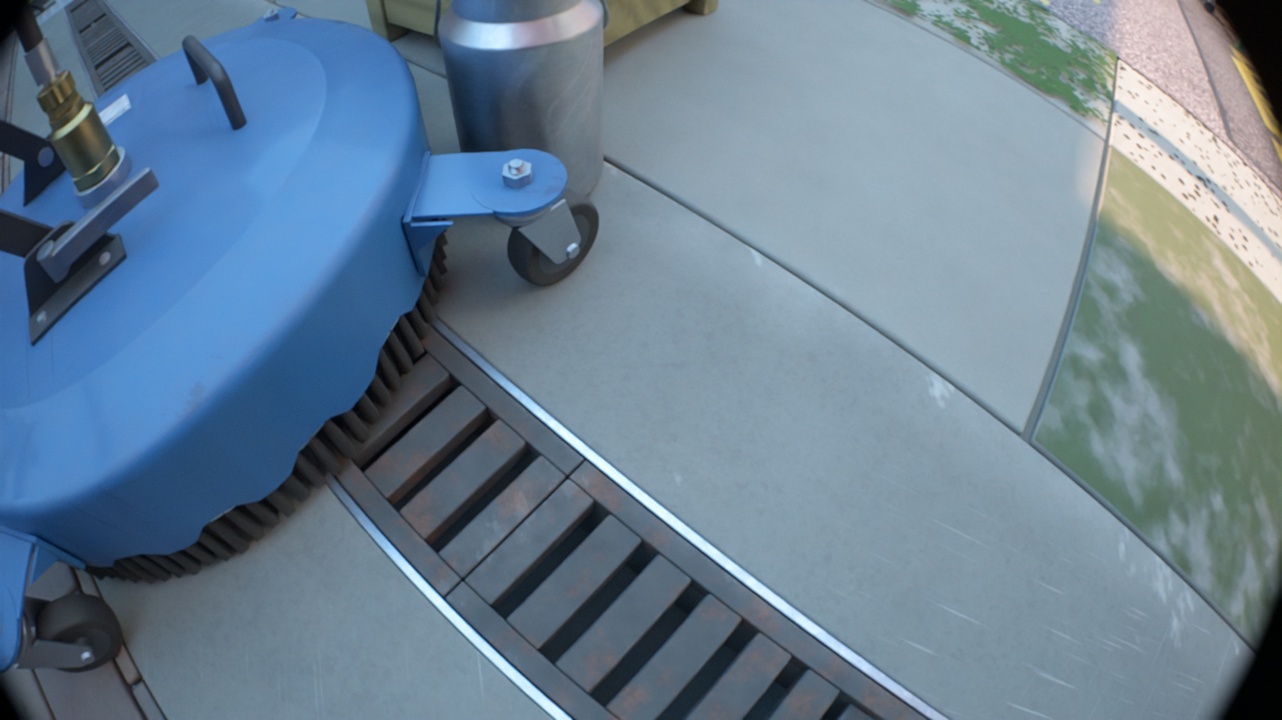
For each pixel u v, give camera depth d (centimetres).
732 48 66.6
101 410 23.7
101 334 25.4
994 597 33.5
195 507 28.0
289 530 35.4
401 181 34.4
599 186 52.2
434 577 34.5
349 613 32.9
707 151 55.3
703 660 32.3
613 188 52.1
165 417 24.2
